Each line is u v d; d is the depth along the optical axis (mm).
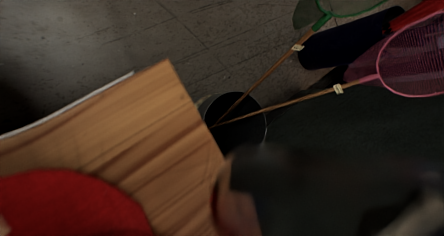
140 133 240
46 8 782
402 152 562
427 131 586
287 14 1264
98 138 222
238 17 1125
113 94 225
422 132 590
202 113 653
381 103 810
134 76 233
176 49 997
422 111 664
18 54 759
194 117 266
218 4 1071
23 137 195
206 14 1048
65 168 210
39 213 185
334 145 728
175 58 998
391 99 801
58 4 794
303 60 1299
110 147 227
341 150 690
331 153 700
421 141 565
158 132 248
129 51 911
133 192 241
